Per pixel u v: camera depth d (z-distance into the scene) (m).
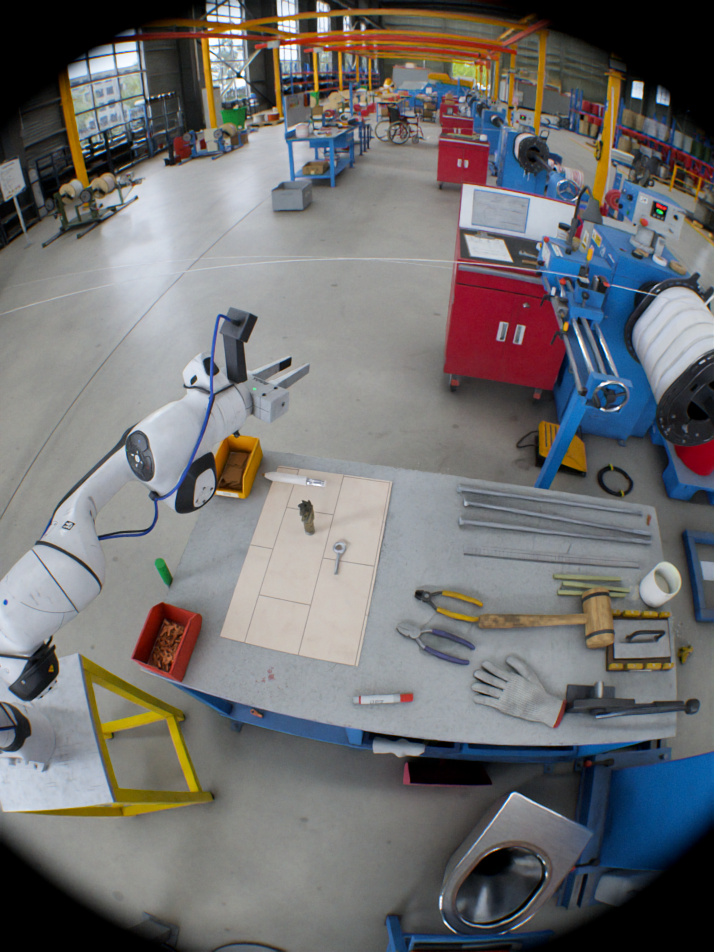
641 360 1.525
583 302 1.348
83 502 0.566
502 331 2.219
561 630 0.927
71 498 0.562
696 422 1.289
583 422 2.335
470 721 0.818
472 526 1.110
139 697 1.172
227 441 1.234
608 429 2.323
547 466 1.694
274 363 0.778
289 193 4.523
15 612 0.422
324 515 1.138
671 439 1.390
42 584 0.452
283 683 0.882
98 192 5.239
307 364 0.790
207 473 0.635
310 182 4.671
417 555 1.066
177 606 0.989
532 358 2.277
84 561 0.500
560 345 2.163
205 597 1.005
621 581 0.989
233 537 1.105
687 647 1.559
